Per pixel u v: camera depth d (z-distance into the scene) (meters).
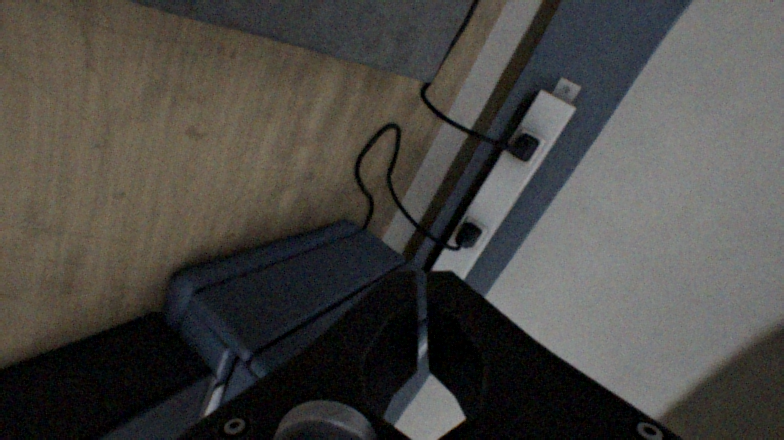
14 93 0.158
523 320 0.558
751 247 0.428
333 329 0.105
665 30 0.396
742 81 0.409
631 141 0.461
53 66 0.161
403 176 0.532
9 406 0.214
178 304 0.278
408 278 0.133
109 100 0.182
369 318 0.109
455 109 0.550
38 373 0.227
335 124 0.339
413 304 0.119
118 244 0.232
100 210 0.210
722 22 0.409
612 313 0.503
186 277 0.279
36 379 0.225
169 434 0.270
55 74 0.163
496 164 0.474
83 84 0.171
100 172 0.199
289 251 0.358
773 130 0.406
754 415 0.458
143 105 0.197
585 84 0.437
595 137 0.442
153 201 0.235
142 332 0.272
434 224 0.551
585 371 0.531
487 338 0.099
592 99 0.437
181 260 0.284
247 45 0.226
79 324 0.243
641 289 0.483
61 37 0.158
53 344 0.238
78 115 0.176
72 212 0.199
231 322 0.263
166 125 0.214
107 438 0.216
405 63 0.256
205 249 0.298
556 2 0.471
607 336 0.511
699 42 0.417
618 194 0.477
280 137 0.293
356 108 0.350
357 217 0.488
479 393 0.096
